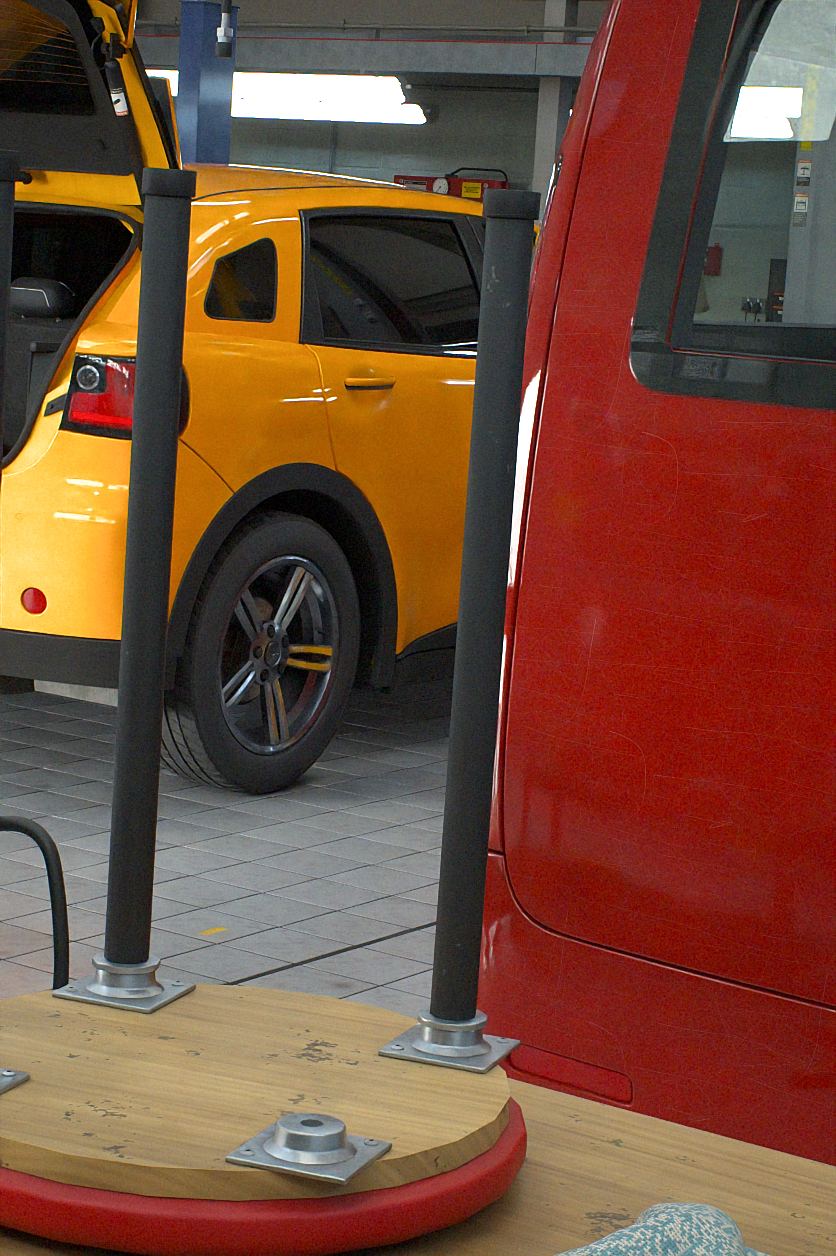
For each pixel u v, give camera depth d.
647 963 3.123
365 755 7.308
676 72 3.102
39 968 5.022
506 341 1.382
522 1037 3.256
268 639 6.644
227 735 6.505
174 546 6.243
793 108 12.174
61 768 6.858
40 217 7.864
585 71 3.216
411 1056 1.422
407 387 6.956
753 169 15.220
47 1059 1.383
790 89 12.173
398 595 7.005
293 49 13.874
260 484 6.454
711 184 3.091
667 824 3.094
